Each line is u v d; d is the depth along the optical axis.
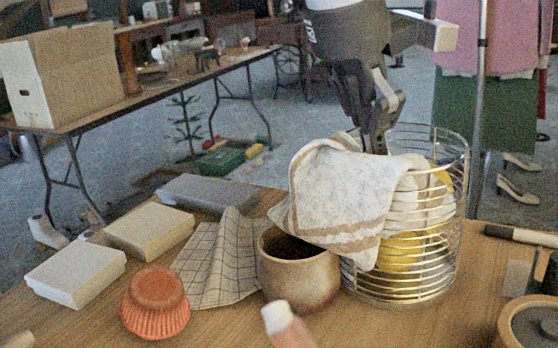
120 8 5.825
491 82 1.722
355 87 0.408
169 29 5.948
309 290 0.455
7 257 2.280
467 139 1.877
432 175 0.478
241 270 0.575
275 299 0.471
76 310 0.528
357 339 0.448
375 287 0.519
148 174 3.085
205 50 2.580
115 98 2.013
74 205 2.798
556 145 2.909
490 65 1.583
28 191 3.088
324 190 0.432
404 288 0.462
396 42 0.407
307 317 0.486
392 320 0.466
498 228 0.572
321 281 0.457
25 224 2.618
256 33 7.815
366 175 0.408
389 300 0.473
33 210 2.789
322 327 0.469
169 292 0.446
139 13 6.148
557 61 5.315
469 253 0.556
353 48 0.372
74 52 1.772
